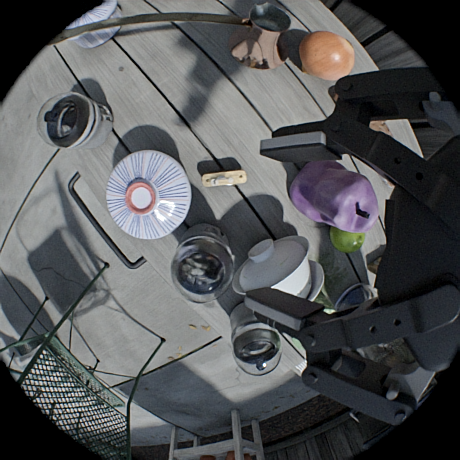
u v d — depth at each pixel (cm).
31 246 88.8
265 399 125.3
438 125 5.2
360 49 25.6
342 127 7.5
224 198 32.2
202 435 141.4
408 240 5.8
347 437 113.7
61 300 97.9
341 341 7.4
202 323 103.3
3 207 81.6
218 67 27.7
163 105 28.1
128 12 22.1
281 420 138.8
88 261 92.5
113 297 97.9
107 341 105.7
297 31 25.0
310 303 10.7
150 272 95.0
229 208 32.6
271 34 19.0
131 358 109.5
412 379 5.2
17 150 74.5
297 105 28.9
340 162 31.4
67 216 86.3
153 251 33.8
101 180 30.4
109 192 23.4
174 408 125.5
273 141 10.4
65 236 88.7
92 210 86.4
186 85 27.5
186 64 26.5
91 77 25.5
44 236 87.9
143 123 28.6
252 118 29.3
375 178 32.2
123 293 97.4
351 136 7.3
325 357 8.3
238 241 34.0
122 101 27.4
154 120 28.6
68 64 24.1
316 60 21.9
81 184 83.0
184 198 24.2
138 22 13.7
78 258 91.8
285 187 32.1
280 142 10.1
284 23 19.4
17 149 74.4
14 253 89.2
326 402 134.8
